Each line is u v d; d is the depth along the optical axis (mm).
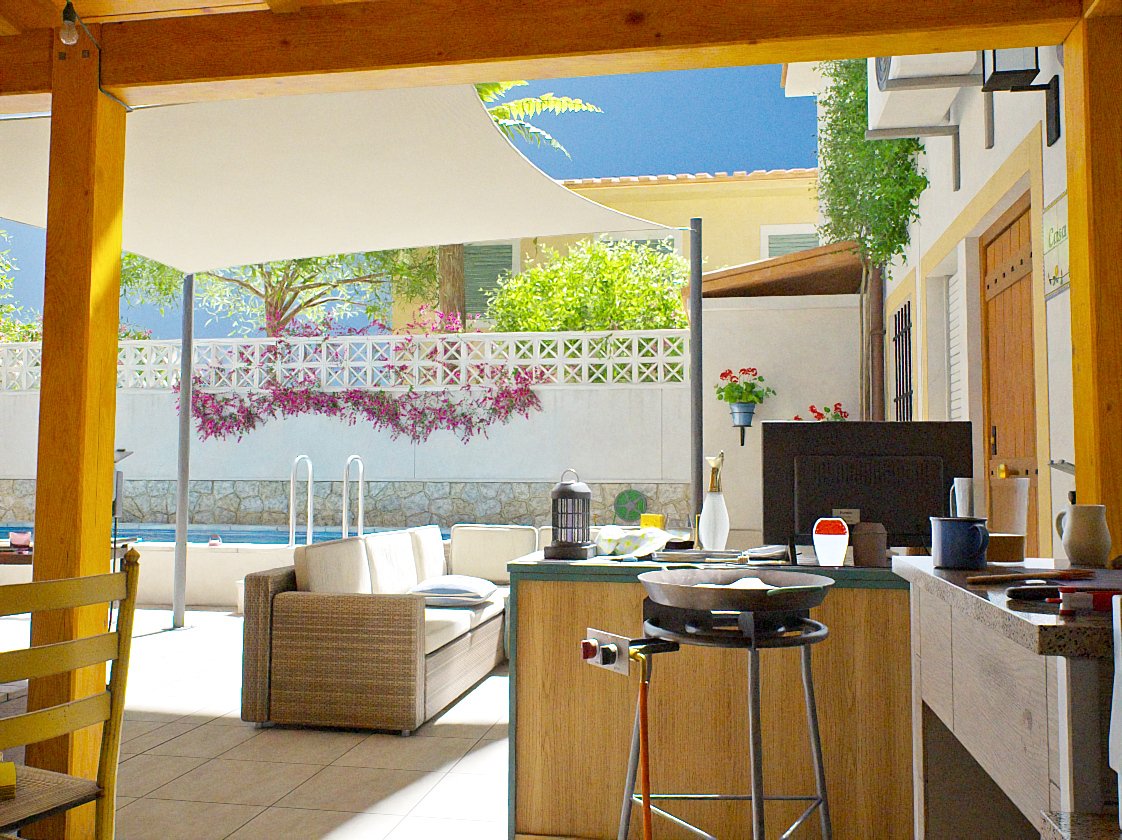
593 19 2381
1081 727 948
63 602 1725
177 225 5018
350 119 3379
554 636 2571
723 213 15721
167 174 4007
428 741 3838
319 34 2504
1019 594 1147
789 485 2608
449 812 3024
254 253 5979
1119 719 881
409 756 3630
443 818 2971
